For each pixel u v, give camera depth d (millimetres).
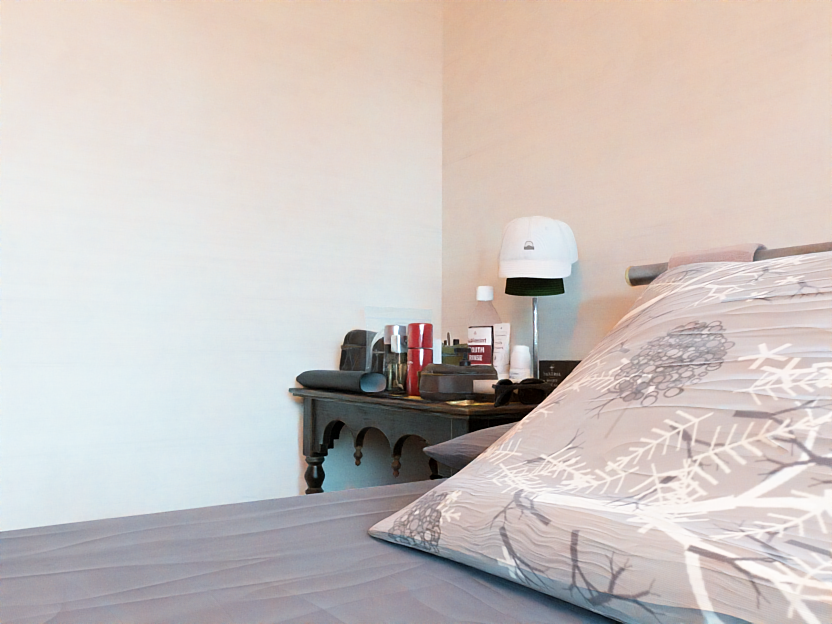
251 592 518
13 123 1463
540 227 1428
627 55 1501
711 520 432
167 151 1634
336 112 1886
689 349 625
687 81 1373
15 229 1455
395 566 582
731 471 467
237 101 1734
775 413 482
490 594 516
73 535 673
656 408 563
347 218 1889
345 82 1906
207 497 1645
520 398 1208
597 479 539
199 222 1666
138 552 618
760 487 445
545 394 1227
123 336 1560
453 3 2058
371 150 1941
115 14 1586
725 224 1291
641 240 1450
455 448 974
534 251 1434
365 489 896
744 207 1261
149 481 1575
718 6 1323
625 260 1482
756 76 1253
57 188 1502
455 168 2016
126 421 1555
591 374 705
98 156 1550
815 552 370
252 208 1741
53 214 1495
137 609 483
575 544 455
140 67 1610
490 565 525
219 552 619
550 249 1433
